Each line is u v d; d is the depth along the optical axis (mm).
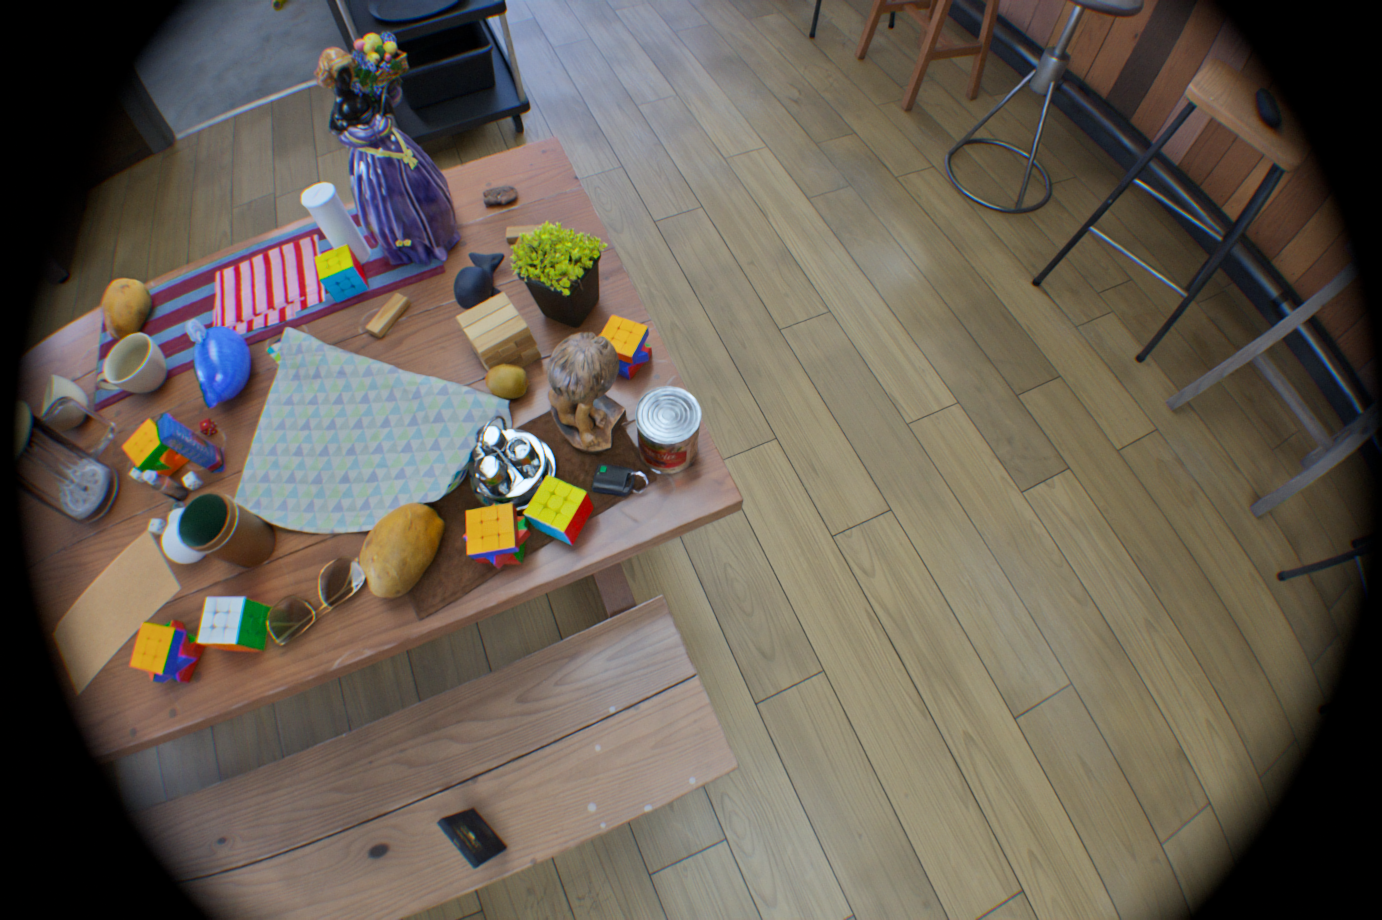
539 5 2669
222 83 2473
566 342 634
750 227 1998
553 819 856
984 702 1344
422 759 888
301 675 662
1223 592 1450
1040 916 1135
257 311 892
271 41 2624
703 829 1229
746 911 1157
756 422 1667
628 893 1170
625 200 2051
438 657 1381
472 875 817
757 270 1913
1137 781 1253
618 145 2183
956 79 2423
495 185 1022
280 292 911
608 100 2310
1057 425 1672
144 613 684
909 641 1407
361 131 724
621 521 752
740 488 1579
